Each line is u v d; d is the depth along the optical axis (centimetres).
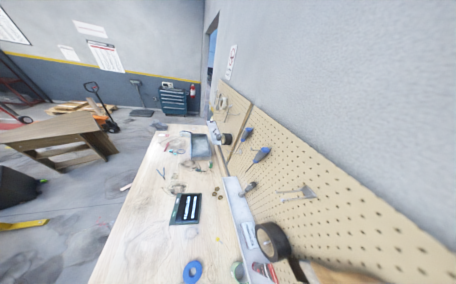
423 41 15.8
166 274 55.6
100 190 155.0
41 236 112.0
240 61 72.9
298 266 28.8
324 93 27.6
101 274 52.3
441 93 14.8
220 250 66.1
